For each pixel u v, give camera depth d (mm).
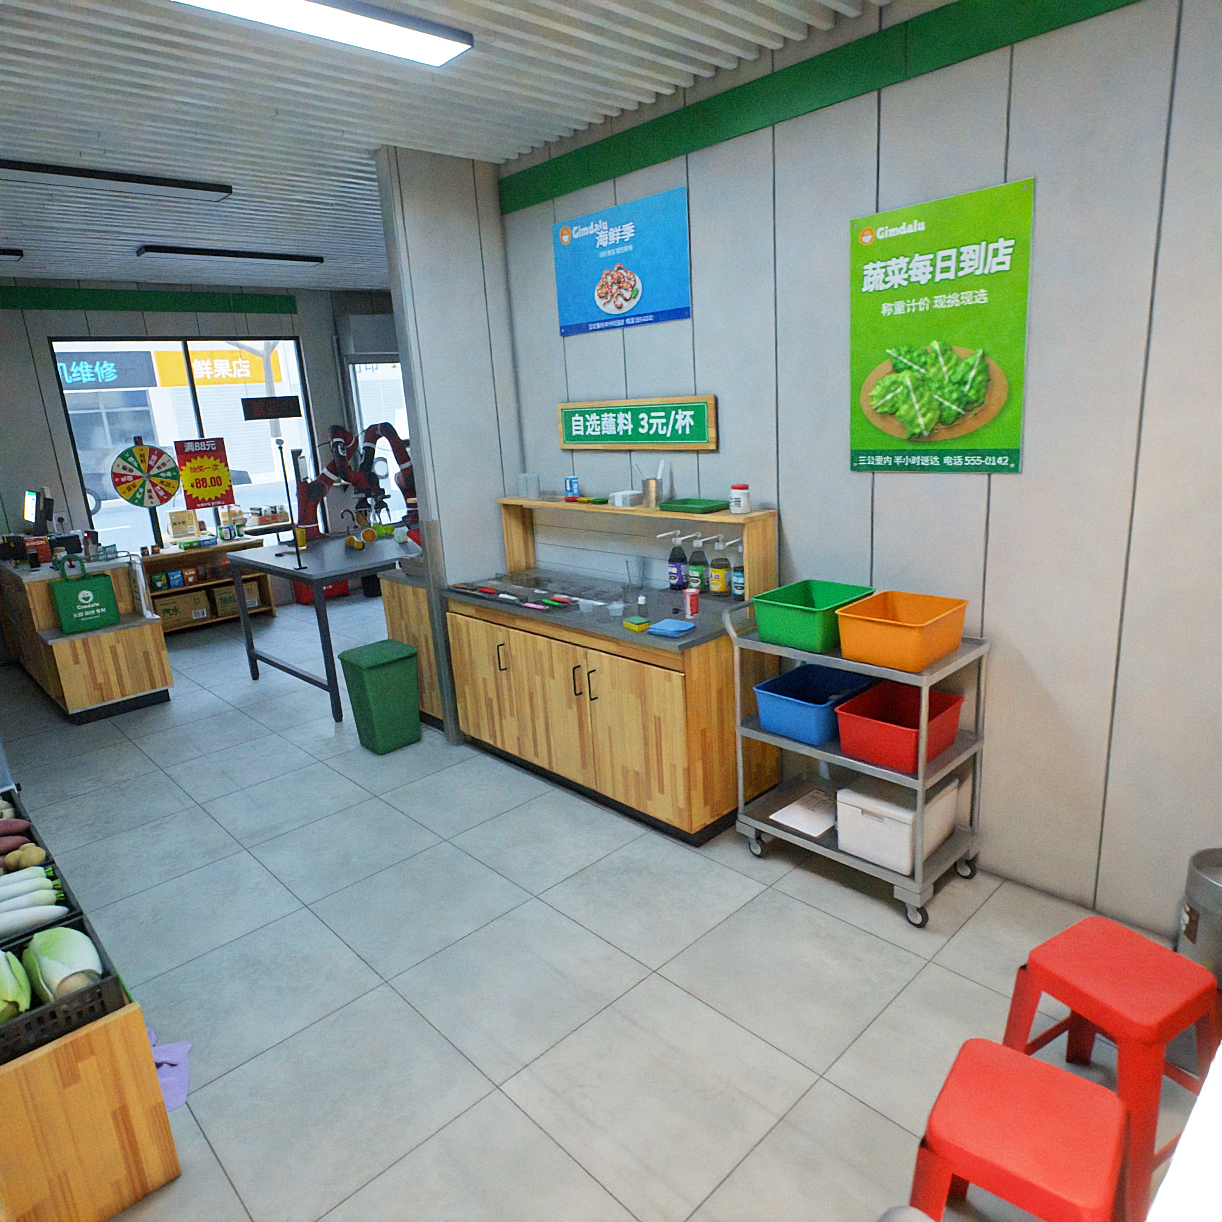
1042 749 2719
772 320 3103
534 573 4333
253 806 3822
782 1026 2312
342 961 2705
